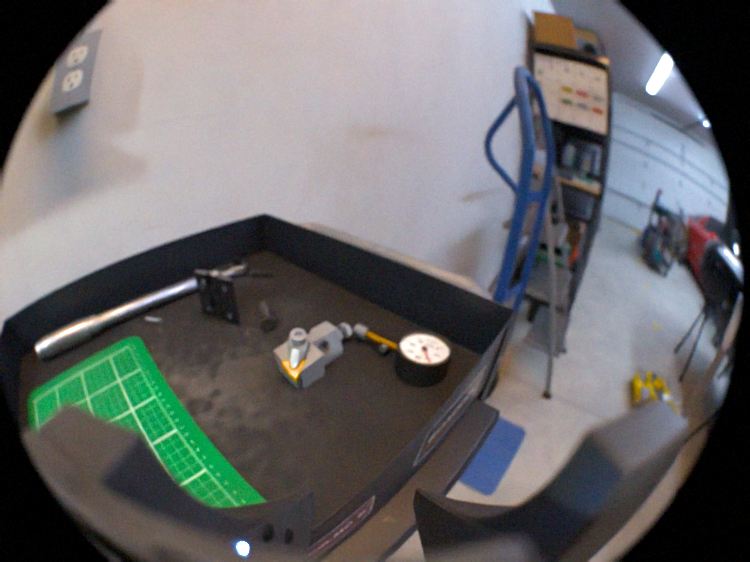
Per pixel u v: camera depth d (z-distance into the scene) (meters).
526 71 0.499
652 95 2.750
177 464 0.180
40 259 0.248
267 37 0.407
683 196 3.687
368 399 0.269
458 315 0.330
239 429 0.226
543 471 0.907
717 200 2.728
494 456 1.004
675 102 2.182
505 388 1.339
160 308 0.367
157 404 0.228
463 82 0.935
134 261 0.364
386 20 0.575
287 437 0.226
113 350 0.276
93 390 0.216
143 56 0.265
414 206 0.962
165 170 0.390
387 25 0.585
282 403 0.258
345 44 0.534
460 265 1.450
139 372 0.257
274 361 0.305
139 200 0.373
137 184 0.361
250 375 0.284
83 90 0.189
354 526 0.154
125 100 0.283
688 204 3.622
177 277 0.431
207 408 0.240
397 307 0.387
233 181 0.494
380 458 0.214
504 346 0.287
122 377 0.245
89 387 0.217
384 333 0.356
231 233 0.484
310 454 0.214
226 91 0.409
